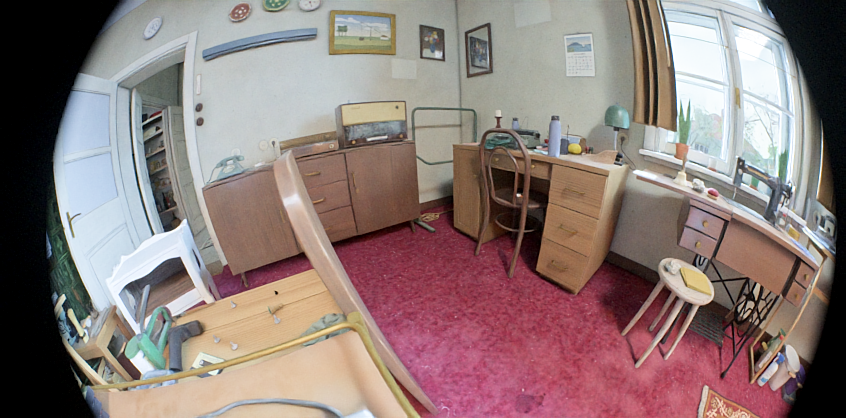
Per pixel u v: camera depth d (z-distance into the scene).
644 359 0.635
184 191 1.869
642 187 1.115
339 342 0.216
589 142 1.352
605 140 1.245
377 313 1.150
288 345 0.188
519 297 1.225
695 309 0.507
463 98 2.238
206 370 0.125
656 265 1.119
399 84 1.850
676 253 0.975
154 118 1.138
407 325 1.076
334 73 1.485
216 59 0.816
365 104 1.434
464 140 2.444
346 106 1.363
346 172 1.472
